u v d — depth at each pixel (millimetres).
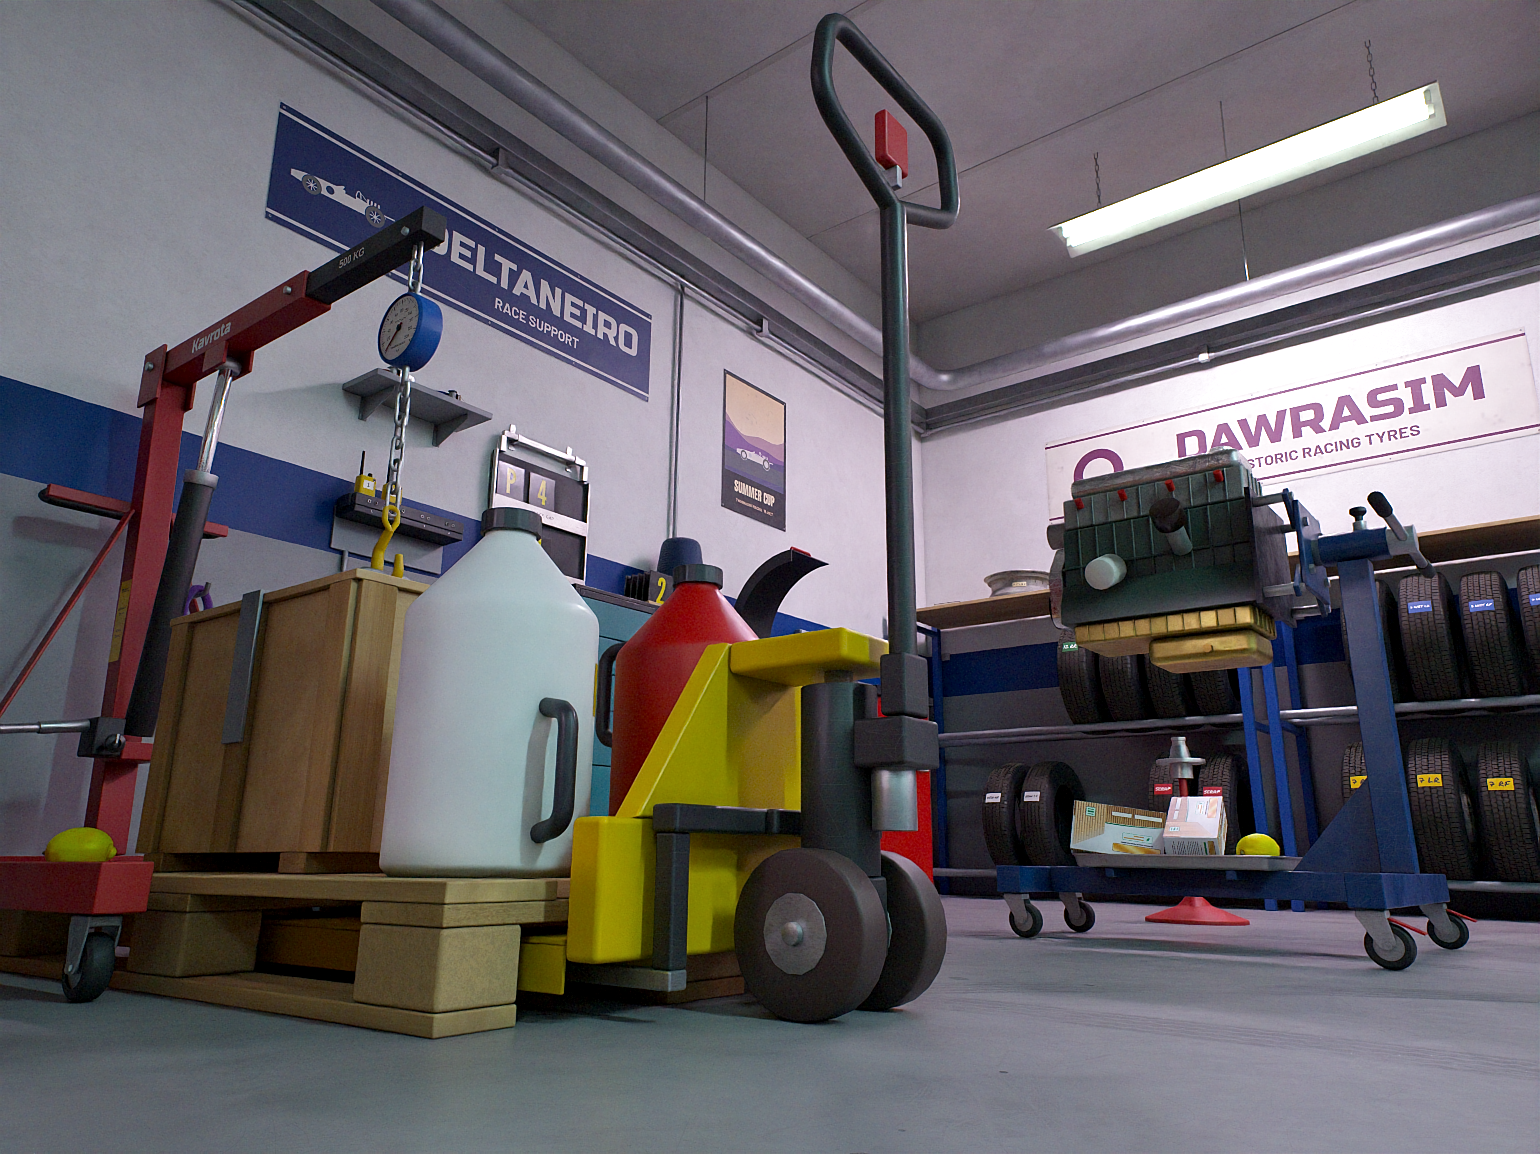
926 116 1516
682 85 4751
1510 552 4588
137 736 2462
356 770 1559
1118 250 5988
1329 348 5235
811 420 5648
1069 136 5062
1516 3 4321
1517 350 4752
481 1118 714
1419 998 1478
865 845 1214
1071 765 5582
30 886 1399
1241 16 4365
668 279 4872
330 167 3549
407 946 1073
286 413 3290
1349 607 2343
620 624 3448
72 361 2842
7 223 2778
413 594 1693
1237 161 4660
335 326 3471
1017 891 2492
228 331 2570
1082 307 6110
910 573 1265
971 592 6161
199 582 3006
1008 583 5566
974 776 5907
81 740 2412
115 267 2966
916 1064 914
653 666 1558
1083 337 5665
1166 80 4709
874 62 1414
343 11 3695
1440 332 4954
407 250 2192
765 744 1362
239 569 3100
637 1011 1213
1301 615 2537
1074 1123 718
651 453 4594
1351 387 5132
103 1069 889
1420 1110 787
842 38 1370
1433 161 5134
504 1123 700
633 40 4499
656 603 3840
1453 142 5099
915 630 1251
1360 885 1905
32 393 2758
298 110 3493
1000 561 6088
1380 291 5058
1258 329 5379
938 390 6196
